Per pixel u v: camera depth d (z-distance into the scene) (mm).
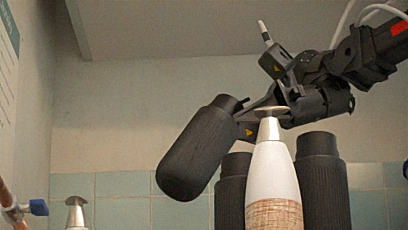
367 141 2092
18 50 1866
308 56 1884
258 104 1772
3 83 1743
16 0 1880
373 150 2084
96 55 2188
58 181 2107
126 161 2119
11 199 1537
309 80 1854
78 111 2170
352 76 1828
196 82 2173
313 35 2120
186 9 2040
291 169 1464
